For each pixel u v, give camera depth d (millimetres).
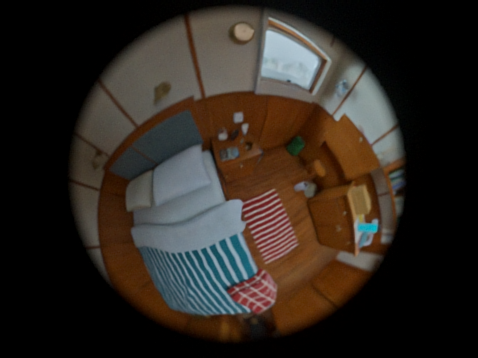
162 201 517
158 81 179
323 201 752
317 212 867
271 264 779
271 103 634
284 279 605
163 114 369
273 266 759
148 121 328
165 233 445
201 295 229
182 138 624
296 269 664
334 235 504
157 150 582
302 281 495
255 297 220
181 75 224
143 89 156
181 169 540
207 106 510
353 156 370
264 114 759
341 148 503
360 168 304
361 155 269
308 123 957
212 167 762
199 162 615
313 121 850
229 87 421
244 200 1190
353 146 342
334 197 576
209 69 257
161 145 566
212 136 816
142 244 348
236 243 487
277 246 898
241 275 366
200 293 242
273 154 1487
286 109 731
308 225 979
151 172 635
